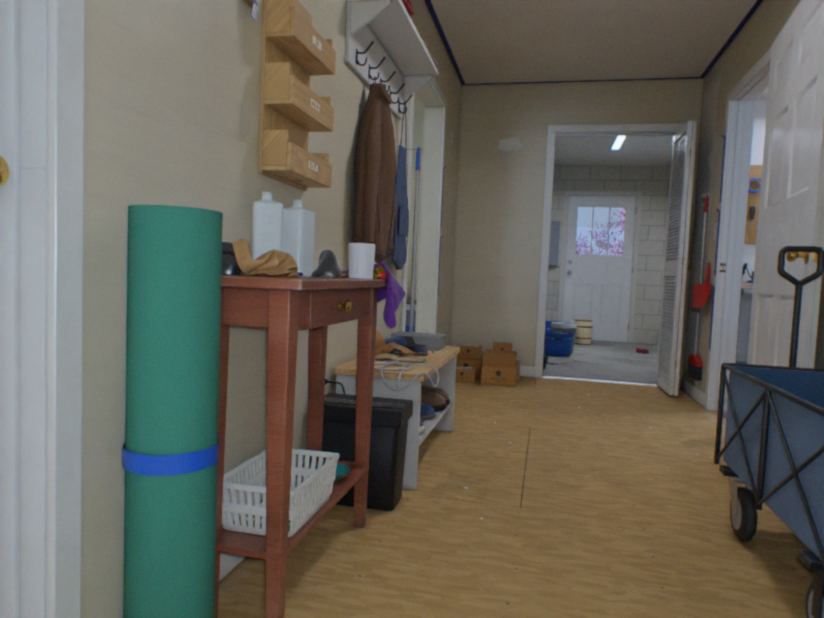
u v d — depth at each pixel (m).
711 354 3.966
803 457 1.436
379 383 2.282
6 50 0.956
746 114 3.841
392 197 2.498
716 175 4.128
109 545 1.158
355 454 1.905
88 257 1.065
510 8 3.587
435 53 3.929
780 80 2.755
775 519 2.133
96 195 1.075
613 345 7.918
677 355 4.372
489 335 5.119
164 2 1.230
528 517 2.059
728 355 3.939
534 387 4.566
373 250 1.757
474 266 5.116
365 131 2.414
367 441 1.900
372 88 2.491
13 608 1.011
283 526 1.299
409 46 2.679
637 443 3.078
